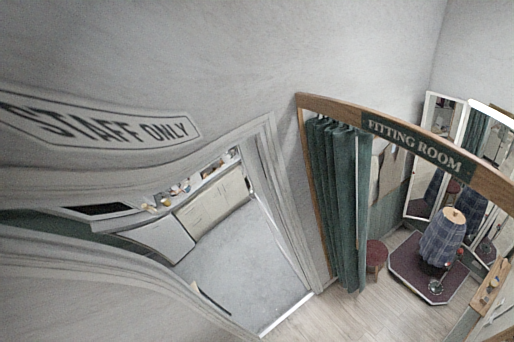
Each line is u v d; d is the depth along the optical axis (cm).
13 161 52.5
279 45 65.3
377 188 211.6
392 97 140.0
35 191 54.4
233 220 317.8
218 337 152.8
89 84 50.4
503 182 50.1
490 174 51.9
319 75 88.2
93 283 71.2
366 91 119.9
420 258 274.6
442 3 108.2
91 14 48.2
